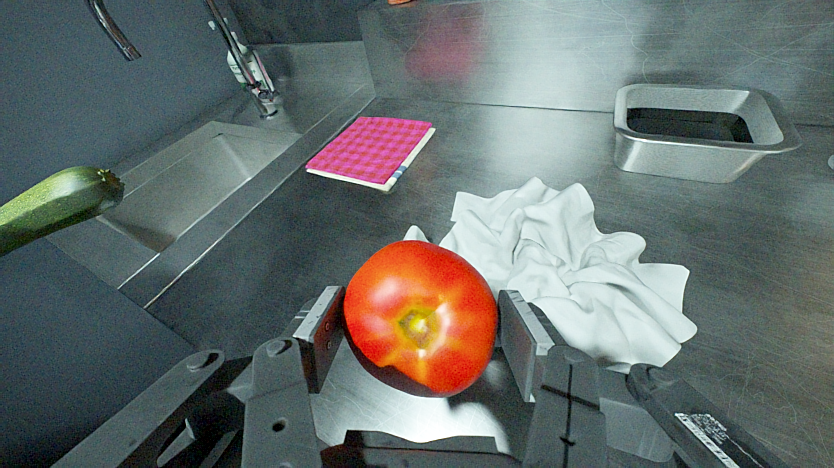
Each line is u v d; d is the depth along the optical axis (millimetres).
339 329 116
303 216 455
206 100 841
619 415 69
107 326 765
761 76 394
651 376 69
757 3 351
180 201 776
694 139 333
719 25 378
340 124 649
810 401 216
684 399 64
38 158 594
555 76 505
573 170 425
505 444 228
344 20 710
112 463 51
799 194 335
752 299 269
